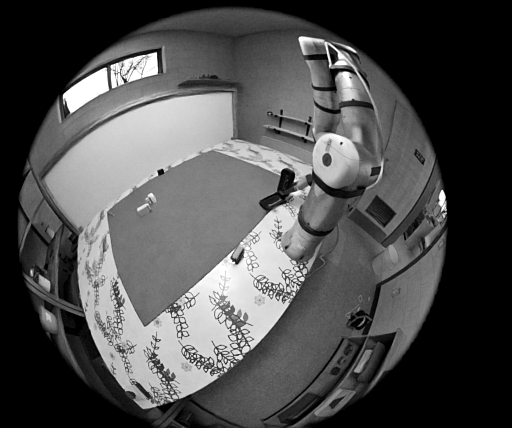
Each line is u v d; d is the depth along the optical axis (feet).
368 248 3.974
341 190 0.674
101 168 1.799
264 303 1.200
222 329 1.043
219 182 2.520
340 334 2.196
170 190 2.445
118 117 1.440
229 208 2.058
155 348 0.827
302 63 2.134
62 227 1.554
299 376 1.614
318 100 0.791
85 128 0.899
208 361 0.808
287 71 2.979
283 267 1.442
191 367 0.743
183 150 3.338
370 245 4.050
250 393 1.438
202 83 4.171
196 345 0.919
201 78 3.464
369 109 0.298
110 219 2.028
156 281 1.341
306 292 3.358
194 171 2.868
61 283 1.238
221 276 1.408
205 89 2.320
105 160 1.790
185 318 1.102
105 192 2.164
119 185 2.415
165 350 0.835
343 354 1.525
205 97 2.610
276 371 1.899
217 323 1.083
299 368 1.819
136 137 2.105
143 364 0.643
